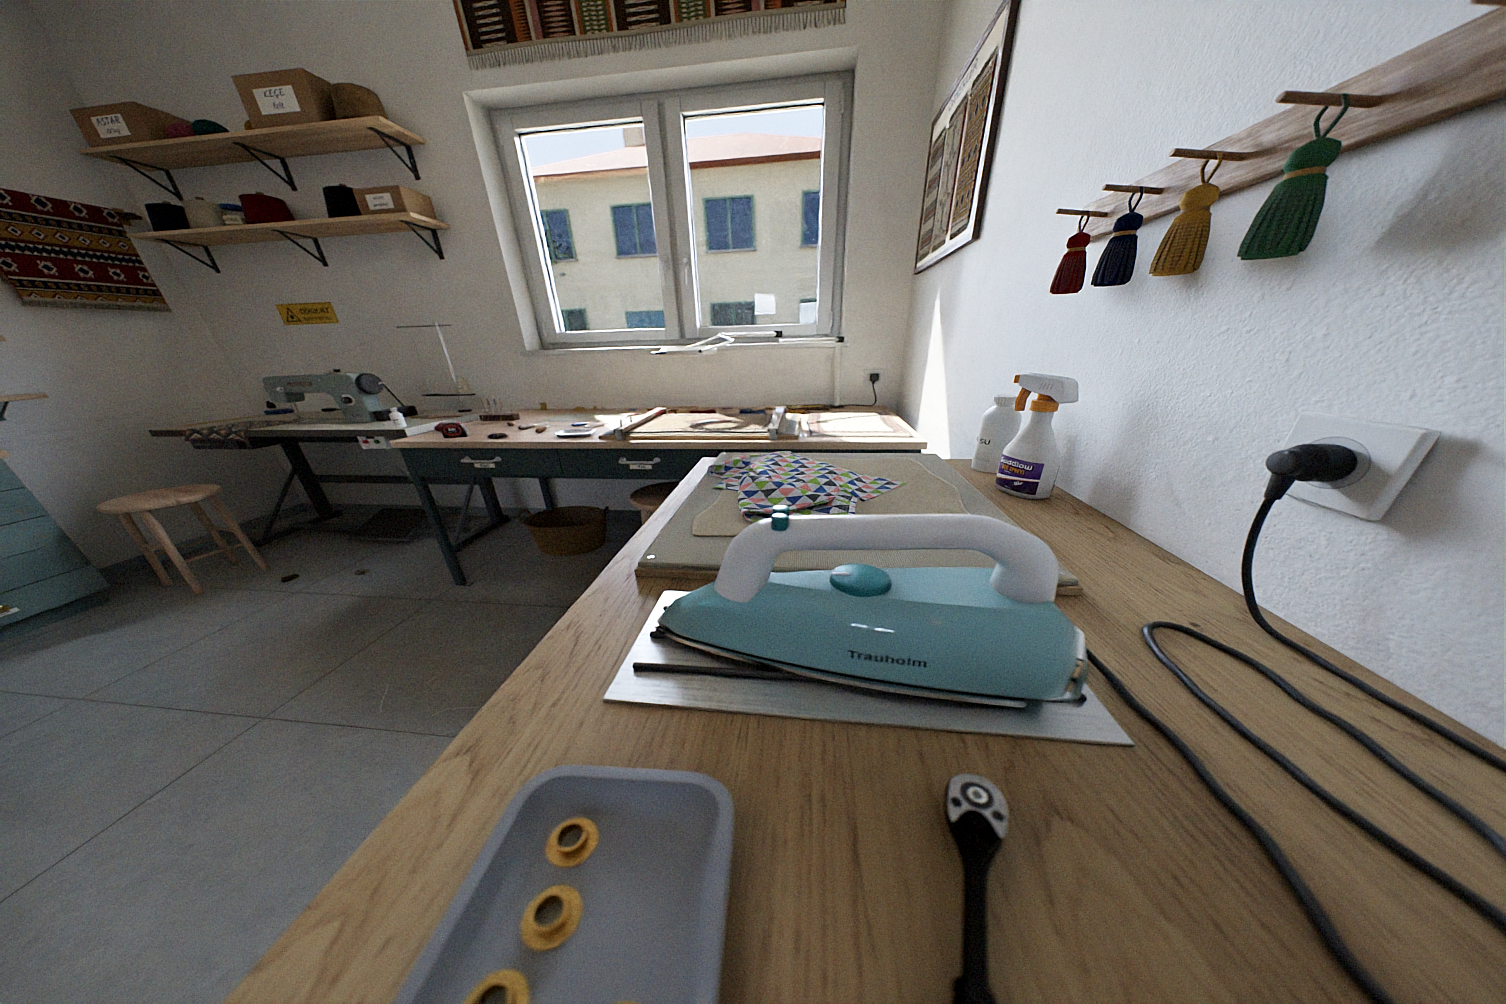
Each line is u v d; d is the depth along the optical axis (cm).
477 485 255.7
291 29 170.1
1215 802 23.9
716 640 34.6
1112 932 18.8
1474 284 28.3
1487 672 27.3
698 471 88.1
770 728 29.2
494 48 164.4
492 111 185.4
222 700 128.1
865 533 29.6
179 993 69.3
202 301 225.9
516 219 202.8
